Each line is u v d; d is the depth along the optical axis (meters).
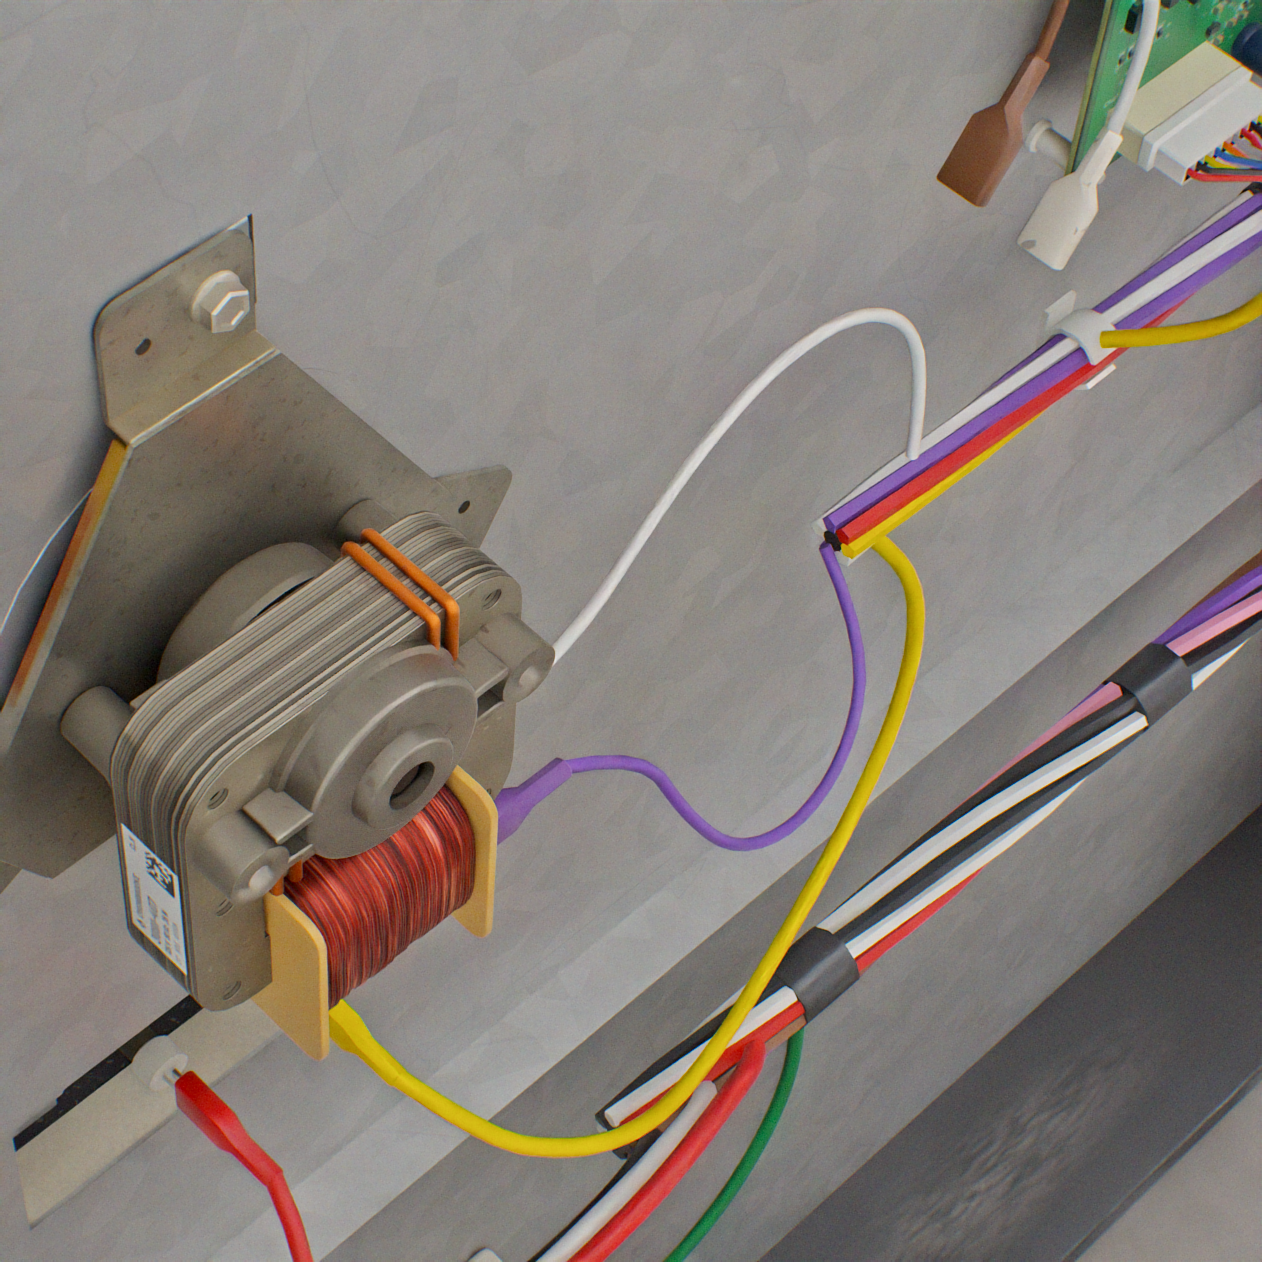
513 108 0.440
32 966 0.490
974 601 0.702
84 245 0.389
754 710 0.645
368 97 0.413
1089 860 0.846
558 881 0.625
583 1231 0.622
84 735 0.437
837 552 0.575
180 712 0.424
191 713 0.424
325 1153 0.623
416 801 0.442
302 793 0.429
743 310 0.531
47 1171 0.554
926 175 0.550
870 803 0.686
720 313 0.525
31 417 0.402
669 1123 0.654
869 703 0.693
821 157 0.517
